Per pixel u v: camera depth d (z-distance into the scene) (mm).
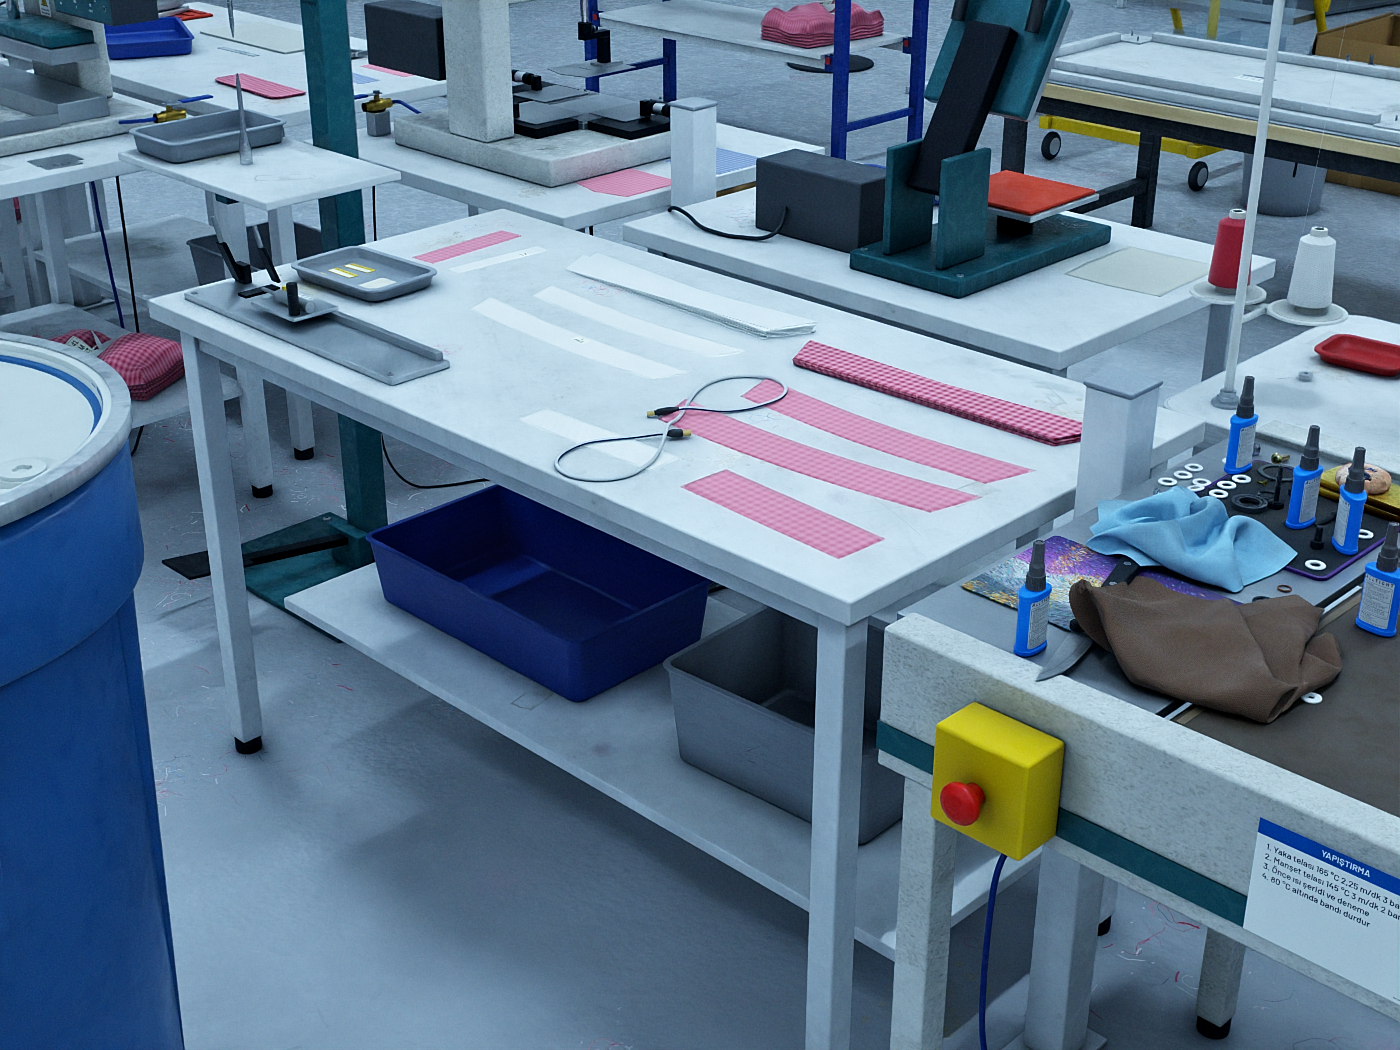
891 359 2588
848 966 2222
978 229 2886
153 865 2142
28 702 1836
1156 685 1640
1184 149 6280
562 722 2791
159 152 3333
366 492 3710
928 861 1805
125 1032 2077
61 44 3652
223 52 4506
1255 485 2043
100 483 1839
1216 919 1566
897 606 3122
